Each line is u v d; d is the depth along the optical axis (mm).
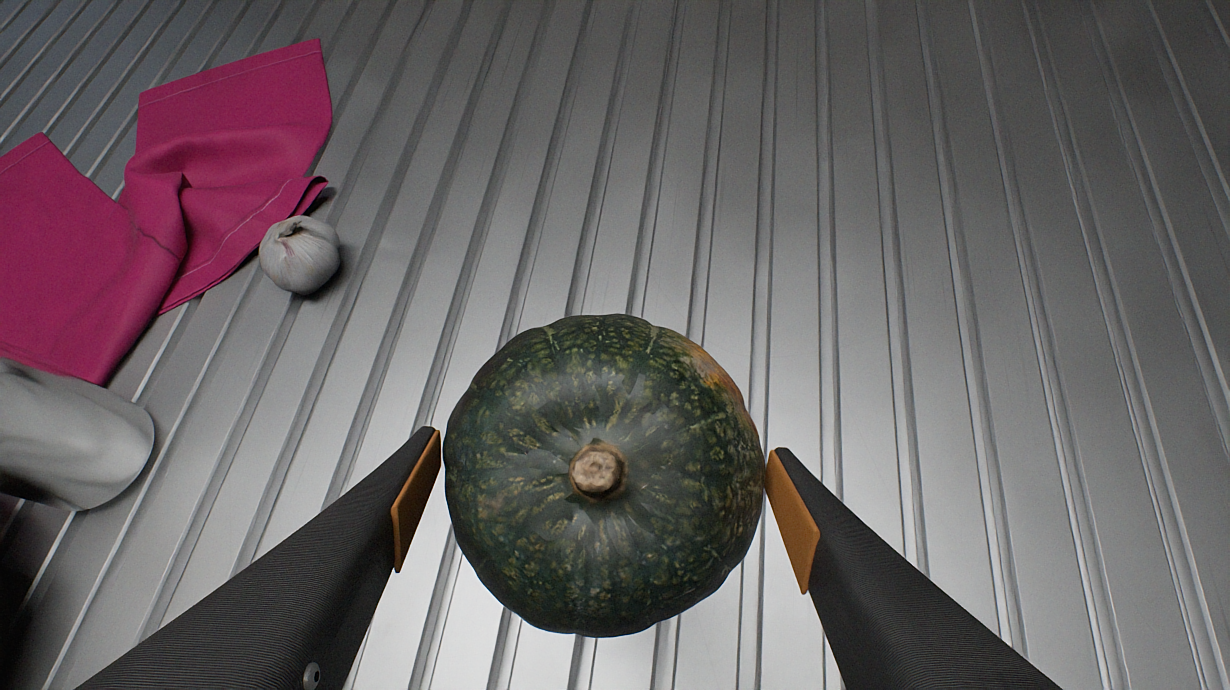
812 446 331
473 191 449
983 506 308
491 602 312
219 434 376
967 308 368
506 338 396
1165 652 270
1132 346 337
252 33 578
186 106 533
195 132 514
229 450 376
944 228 387
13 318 438
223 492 358
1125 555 289
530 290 401
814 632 289
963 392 336
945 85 445
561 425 127
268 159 482
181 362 406
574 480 114
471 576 319
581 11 536
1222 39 439
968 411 330
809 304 372
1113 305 354
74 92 567
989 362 342
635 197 428
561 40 520
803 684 279
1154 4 460
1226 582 279
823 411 352
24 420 298
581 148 457
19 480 311
